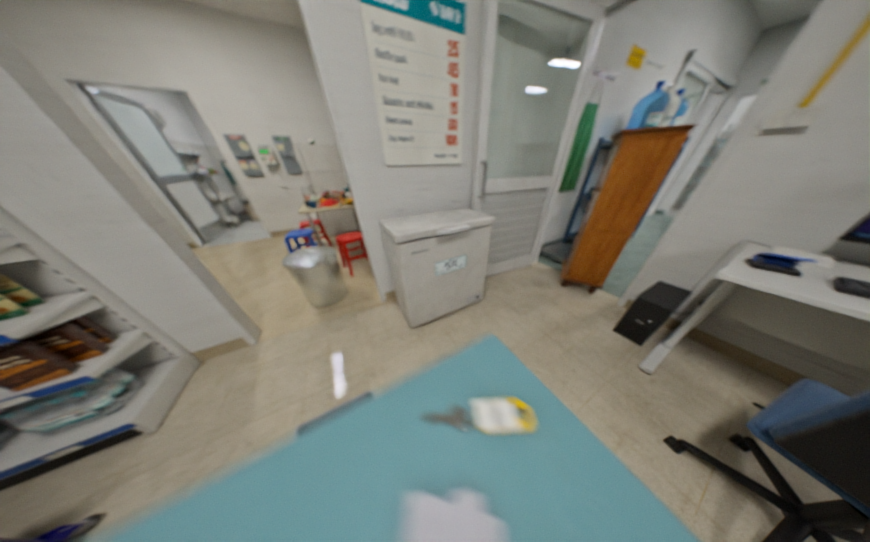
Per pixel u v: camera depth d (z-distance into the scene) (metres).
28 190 0.705
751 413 0.936
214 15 2.236
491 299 1.759
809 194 0.864
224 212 4.081
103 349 0.856
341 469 0.174
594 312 1.580
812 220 0.874
